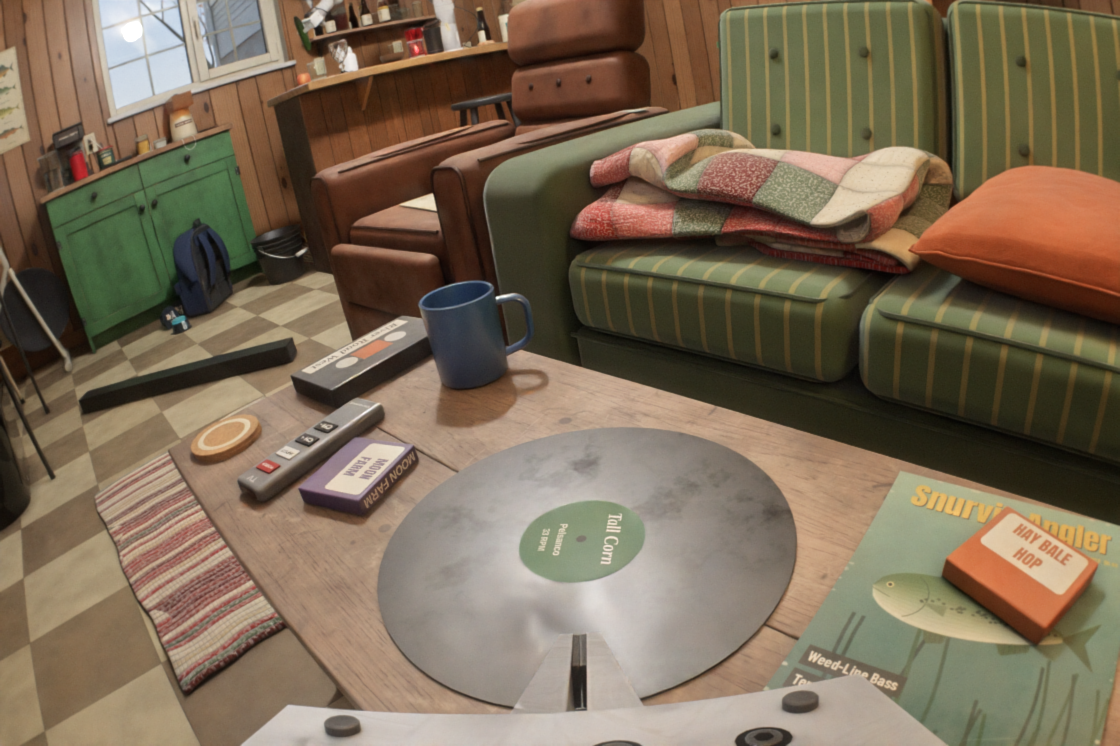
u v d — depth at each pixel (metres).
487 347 0.707
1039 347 0.587
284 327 2.493
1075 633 0.281
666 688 0.341
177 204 3.012
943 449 0.734
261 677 0.914
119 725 0.808
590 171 1.109
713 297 0.902
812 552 0.415
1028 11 0.773
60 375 2.672
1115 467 0.559
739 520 0.457
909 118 1.011
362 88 2.757
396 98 2.949
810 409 0.870
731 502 0.477
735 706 0.096
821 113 1.138
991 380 0.640
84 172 2.615
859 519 0.432
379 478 0.560
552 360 0.752
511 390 0.704
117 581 1.168
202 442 0.696
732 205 0.977
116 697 0.866
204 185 3.092
